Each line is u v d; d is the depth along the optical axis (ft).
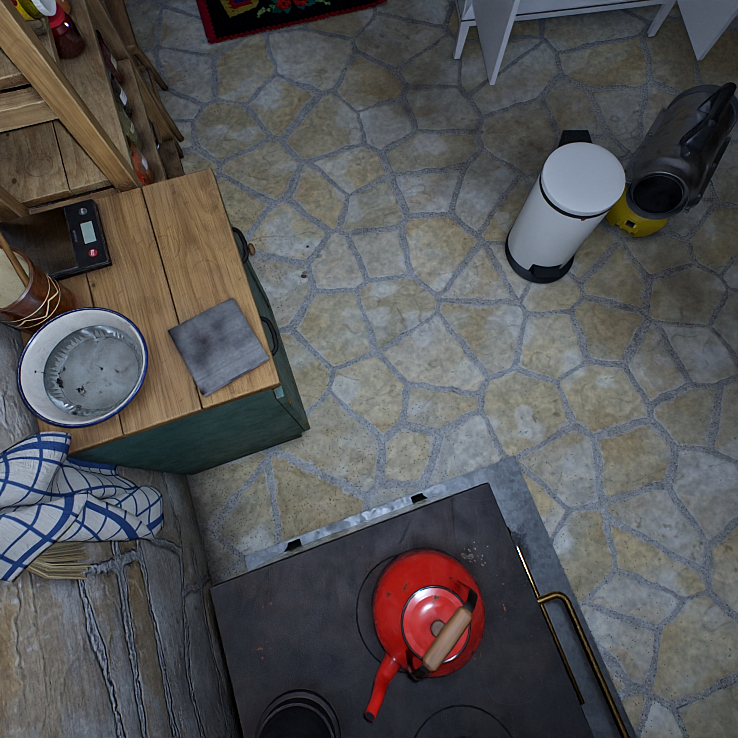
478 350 6.079
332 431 5.791
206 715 4.232
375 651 2.834
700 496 5.649
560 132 6.942
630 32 7.409
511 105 7.054
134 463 4.134
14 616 2.536
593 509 5.596
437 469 5.691
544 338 6.131
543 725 2.752
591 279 6.352
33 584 2.735
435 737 2.730
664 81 7.180
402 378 5.974
